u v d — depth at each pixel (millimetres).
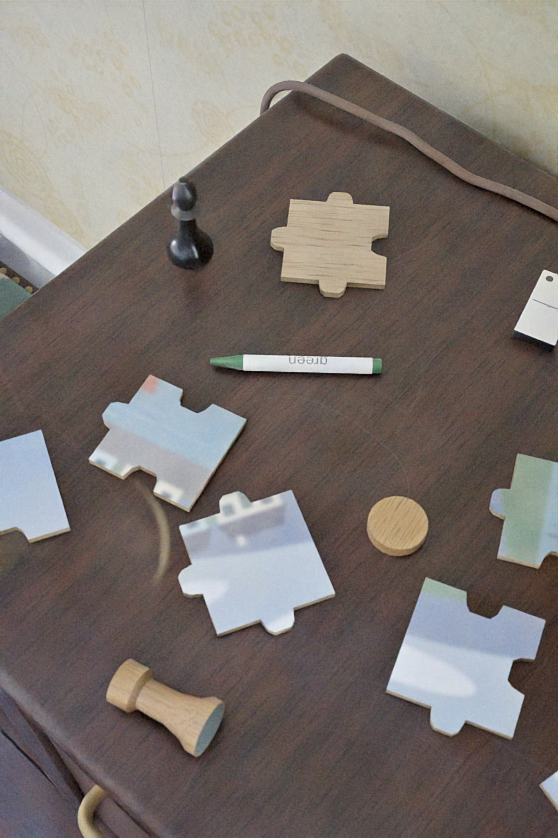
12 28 1102
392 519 544
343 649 518
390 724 499
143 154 1087
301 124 697
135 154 1099
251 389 593
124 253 641
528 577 537
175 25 906
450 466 569
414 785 485
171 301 623
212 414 579
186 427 575
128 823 880
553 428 582
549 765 490
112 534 548
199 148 1007
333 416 585
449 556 543
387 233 646
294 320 617
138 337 610
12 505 550
